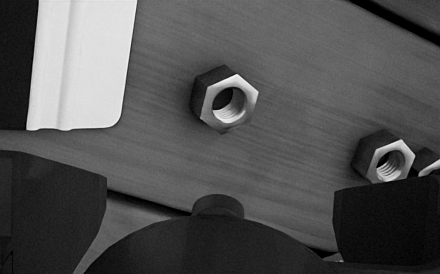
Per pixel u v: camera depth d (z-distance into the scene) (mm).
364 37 431
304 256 127
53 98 376
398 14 436
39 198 178
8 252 160
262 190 448
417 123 469
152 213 430
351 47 431
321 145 450
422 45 448
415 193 165
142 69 392
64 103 376
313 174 456
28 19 354
